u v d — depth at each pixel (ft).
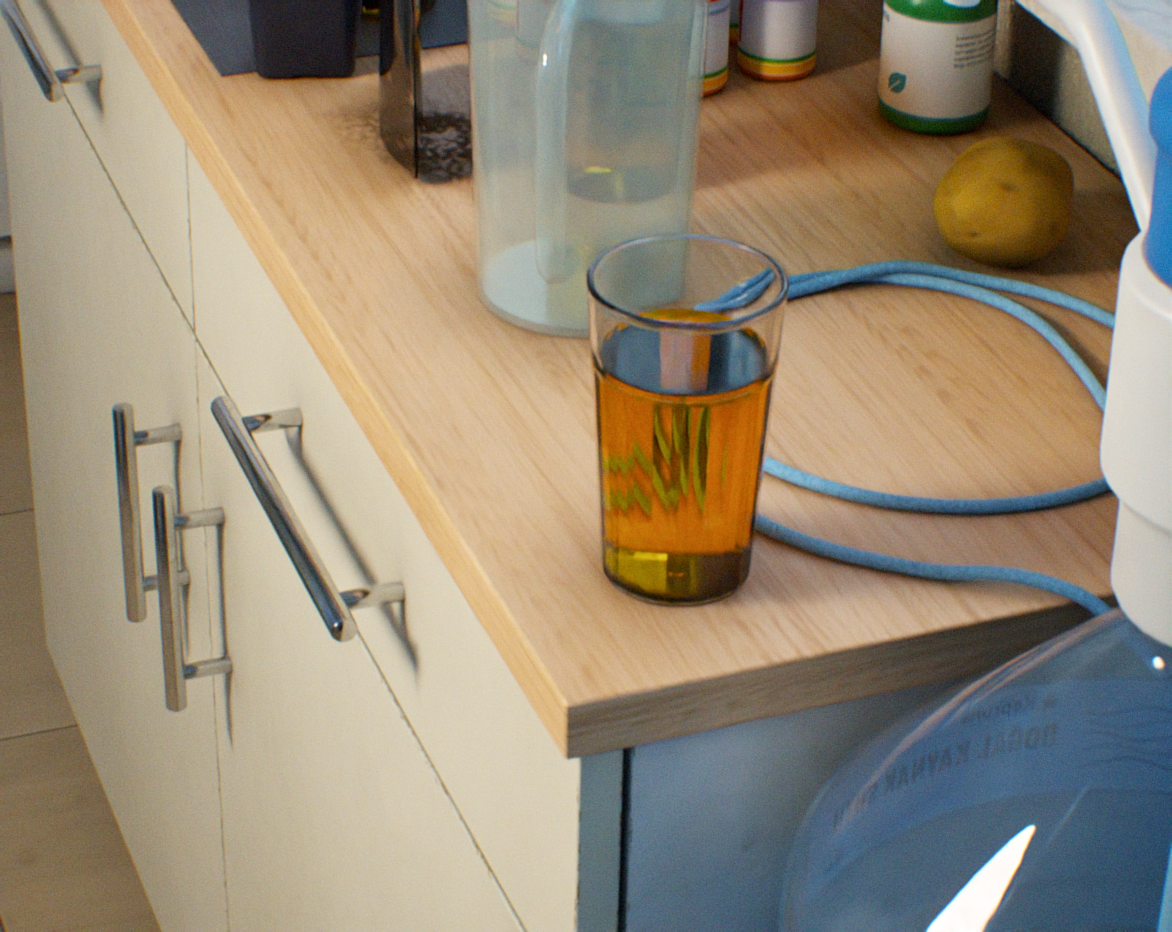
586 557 3.797
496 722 3.933
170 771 6.346
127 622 6.538
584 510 3.891
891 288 4.431
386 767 4.538
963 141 4.874
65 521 7.141
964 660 3.717
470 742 4.069
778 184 4.720
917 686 3.755
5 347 9.666
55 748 7.844
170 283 5.472
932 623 3.686
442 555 3.918
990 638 3.715
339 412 4.442
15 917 7.252
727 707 3.616
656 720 3.587
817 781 3.773
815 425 4.087
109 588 6.691
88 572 6.938
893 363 4.238
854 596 3.734
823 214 4.633
